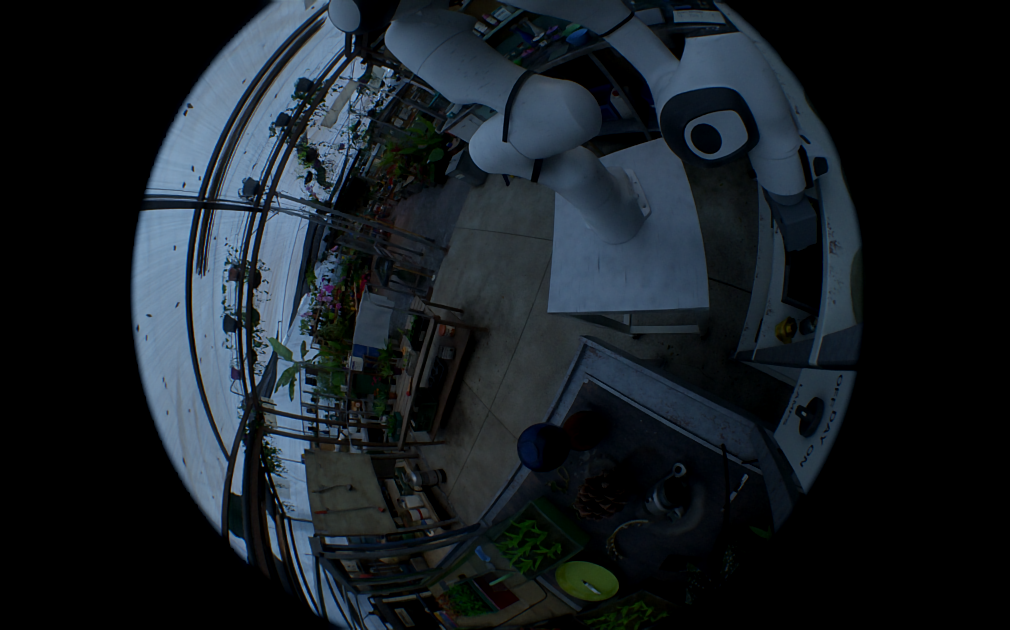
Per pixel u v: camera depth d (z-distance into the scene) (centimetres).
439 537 47.2
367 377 360.3
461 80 22.1
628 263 49.0
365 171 1307.6
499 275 217.9
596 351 51.6
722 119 8.7
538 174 36.7
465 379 221.7
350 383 332.3
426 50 17.9
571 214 65.2
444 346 213.0
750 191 64.6
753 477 12.5
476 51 19.2
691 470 24.8
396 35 15.3
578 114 22.4
